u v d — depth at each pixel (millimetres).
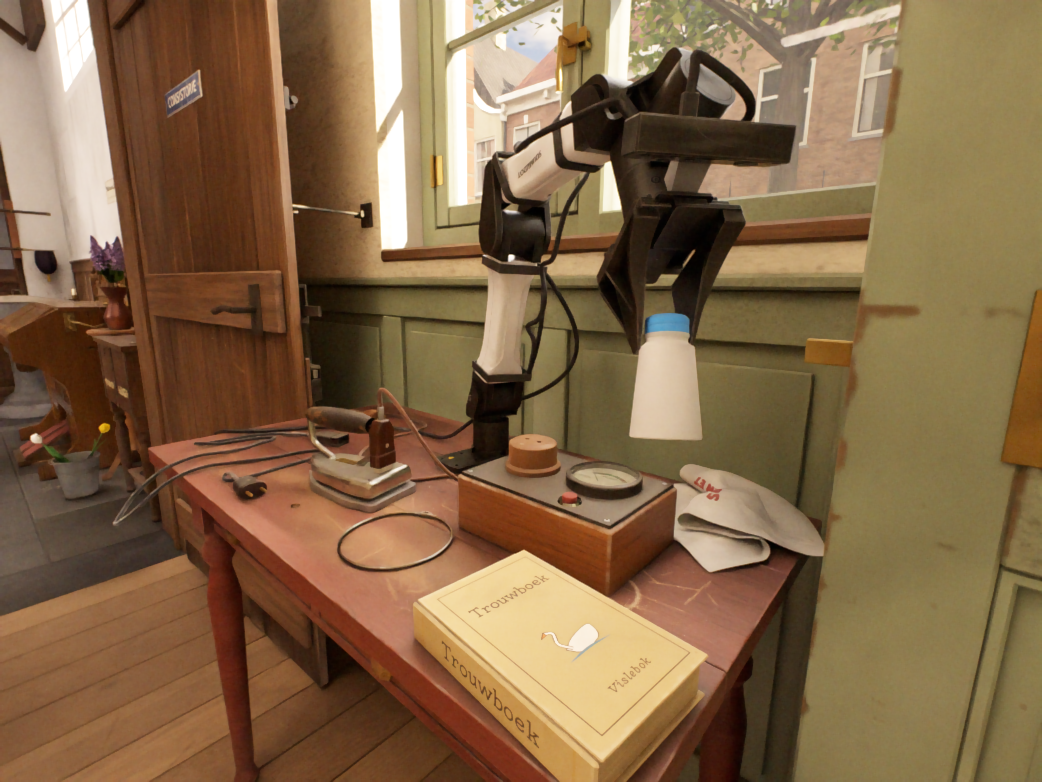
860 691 438
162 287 1591
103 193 3227
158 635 1523
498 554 565
